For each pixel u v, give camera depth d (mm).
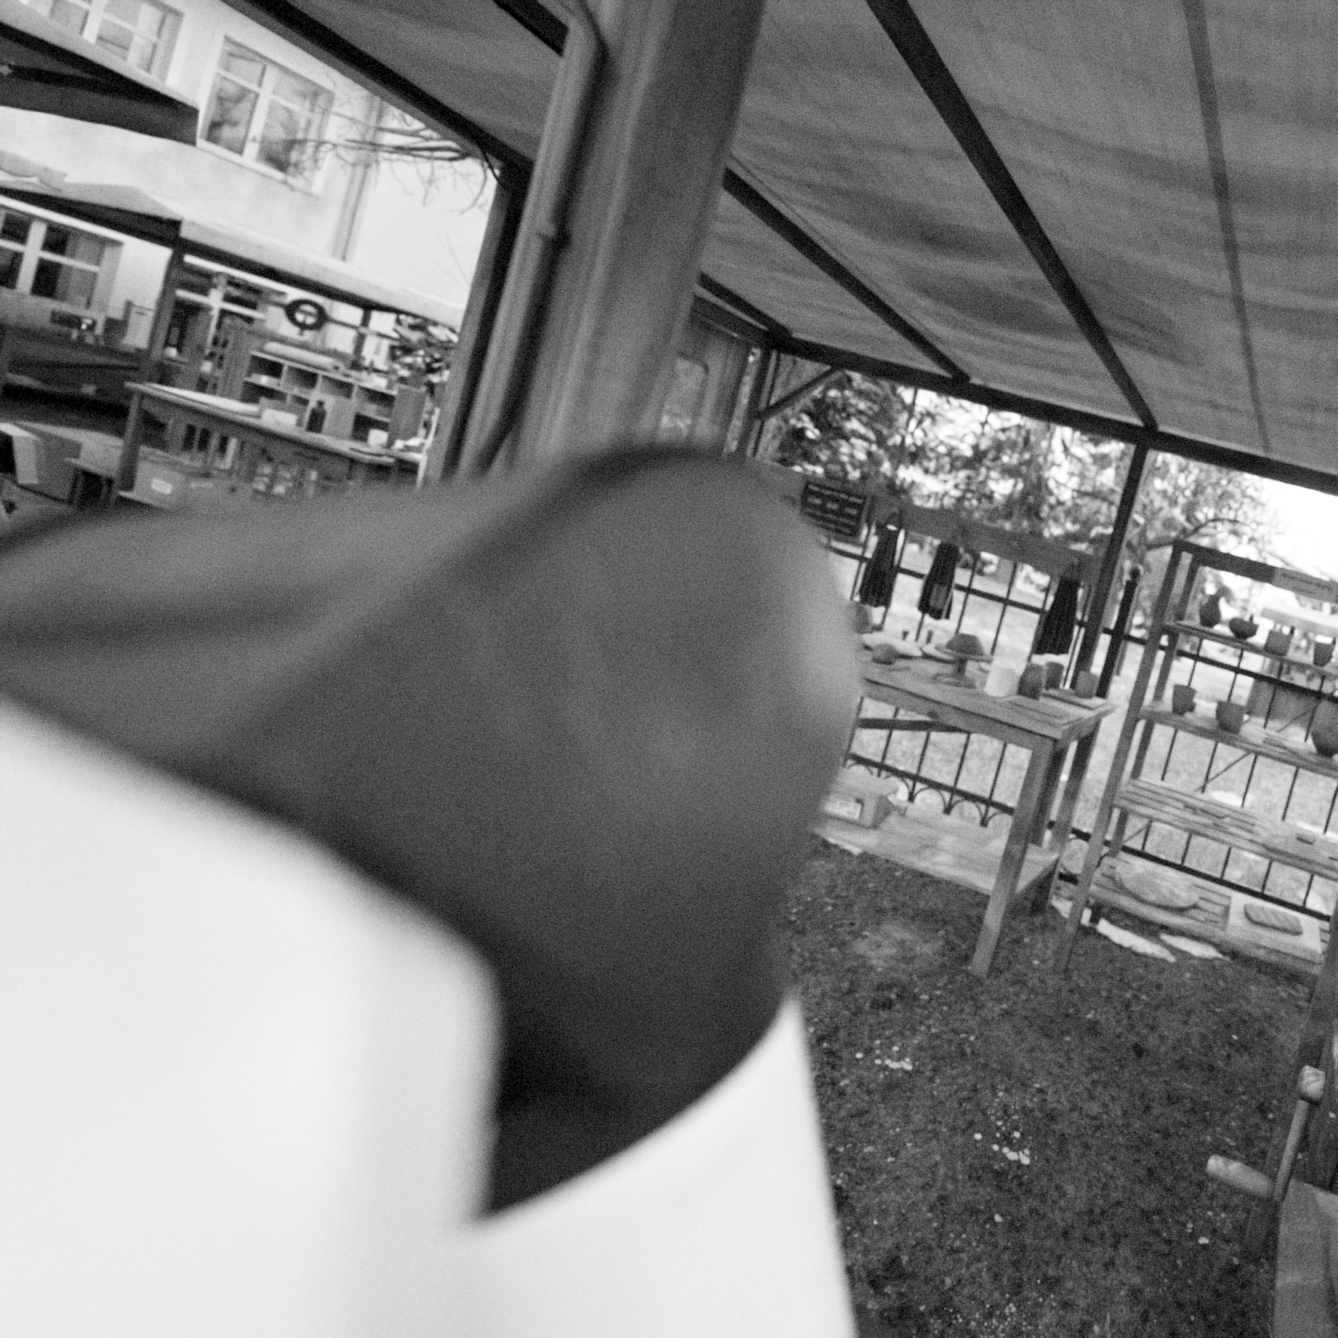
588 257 419
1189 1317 1511
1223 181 1301
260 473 5871
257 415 4371
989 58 1196
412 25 1598
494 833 108
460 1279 135
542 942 113
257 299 7502
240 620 122
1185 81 1100
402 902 98
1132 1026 2387
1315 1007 1657
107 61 2567
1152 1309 1506
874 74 1322
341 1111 53
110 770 84
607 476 133
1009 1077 2022
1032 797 2405
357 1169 54
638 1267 149
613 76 418
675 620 142
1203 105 1136
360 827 93
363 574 123
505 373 426
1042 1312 1442
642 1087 136
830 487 3190
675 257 456
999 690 2519
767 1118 175
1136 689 2533
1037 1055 2136
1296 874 4079
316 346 6075
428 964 70
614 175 417
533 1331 140
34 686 99
